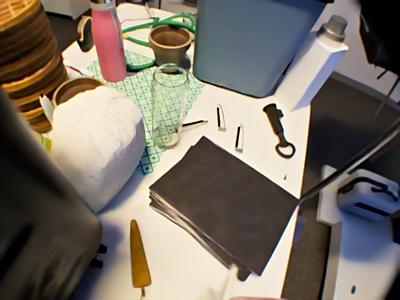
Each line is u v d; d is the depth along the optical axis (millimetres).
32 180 134
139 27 742
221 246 366
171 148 513
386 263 1058
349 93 1989
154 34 586
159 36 599
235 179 424
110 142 296
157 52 556
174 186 410
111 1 436
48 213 163
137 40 694
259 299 263
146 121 546
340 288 1007
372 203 1142
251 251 364
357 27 1612
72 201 197
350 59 1866
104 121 291
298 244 1292
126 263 392
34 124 484
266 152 517
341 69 1984
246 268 360
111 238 412
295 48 449
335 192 1401
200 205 396
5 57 356
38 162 137
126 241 411
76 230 221
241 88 584
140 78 620
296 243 1295
